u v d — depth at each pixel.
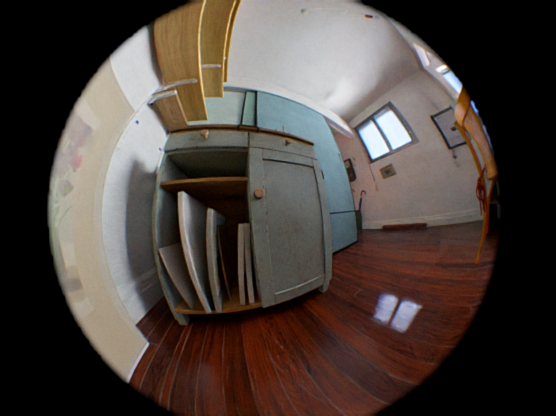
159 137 0.290
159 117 0.227
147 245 0.268
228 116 0.678
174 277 0.203
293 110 0.915
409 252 0.357
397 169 0.945
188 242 0.226
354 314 0.194
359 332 0.121
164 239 0.227
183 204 0.230
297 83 0.902
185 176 0.382
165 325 0.117
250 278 0.282
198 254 0.270
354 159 1.741
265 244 0.292
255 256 0.277
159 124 0.251
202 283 0.230
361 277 0.382
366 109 1.066
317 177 0.404
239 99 0.746
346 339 0.118
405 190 0.874
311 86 0.929
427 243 0.292
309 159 0.405
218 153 0.305
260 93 0.793
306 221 0.358
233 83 0.680
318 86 0.907
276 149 0.355
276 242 0.310
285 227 0.327
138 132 0.146
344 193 0.952
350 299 0.271
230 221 0.517
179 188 0.275
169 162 0.245
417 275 0.167
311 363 0.080
